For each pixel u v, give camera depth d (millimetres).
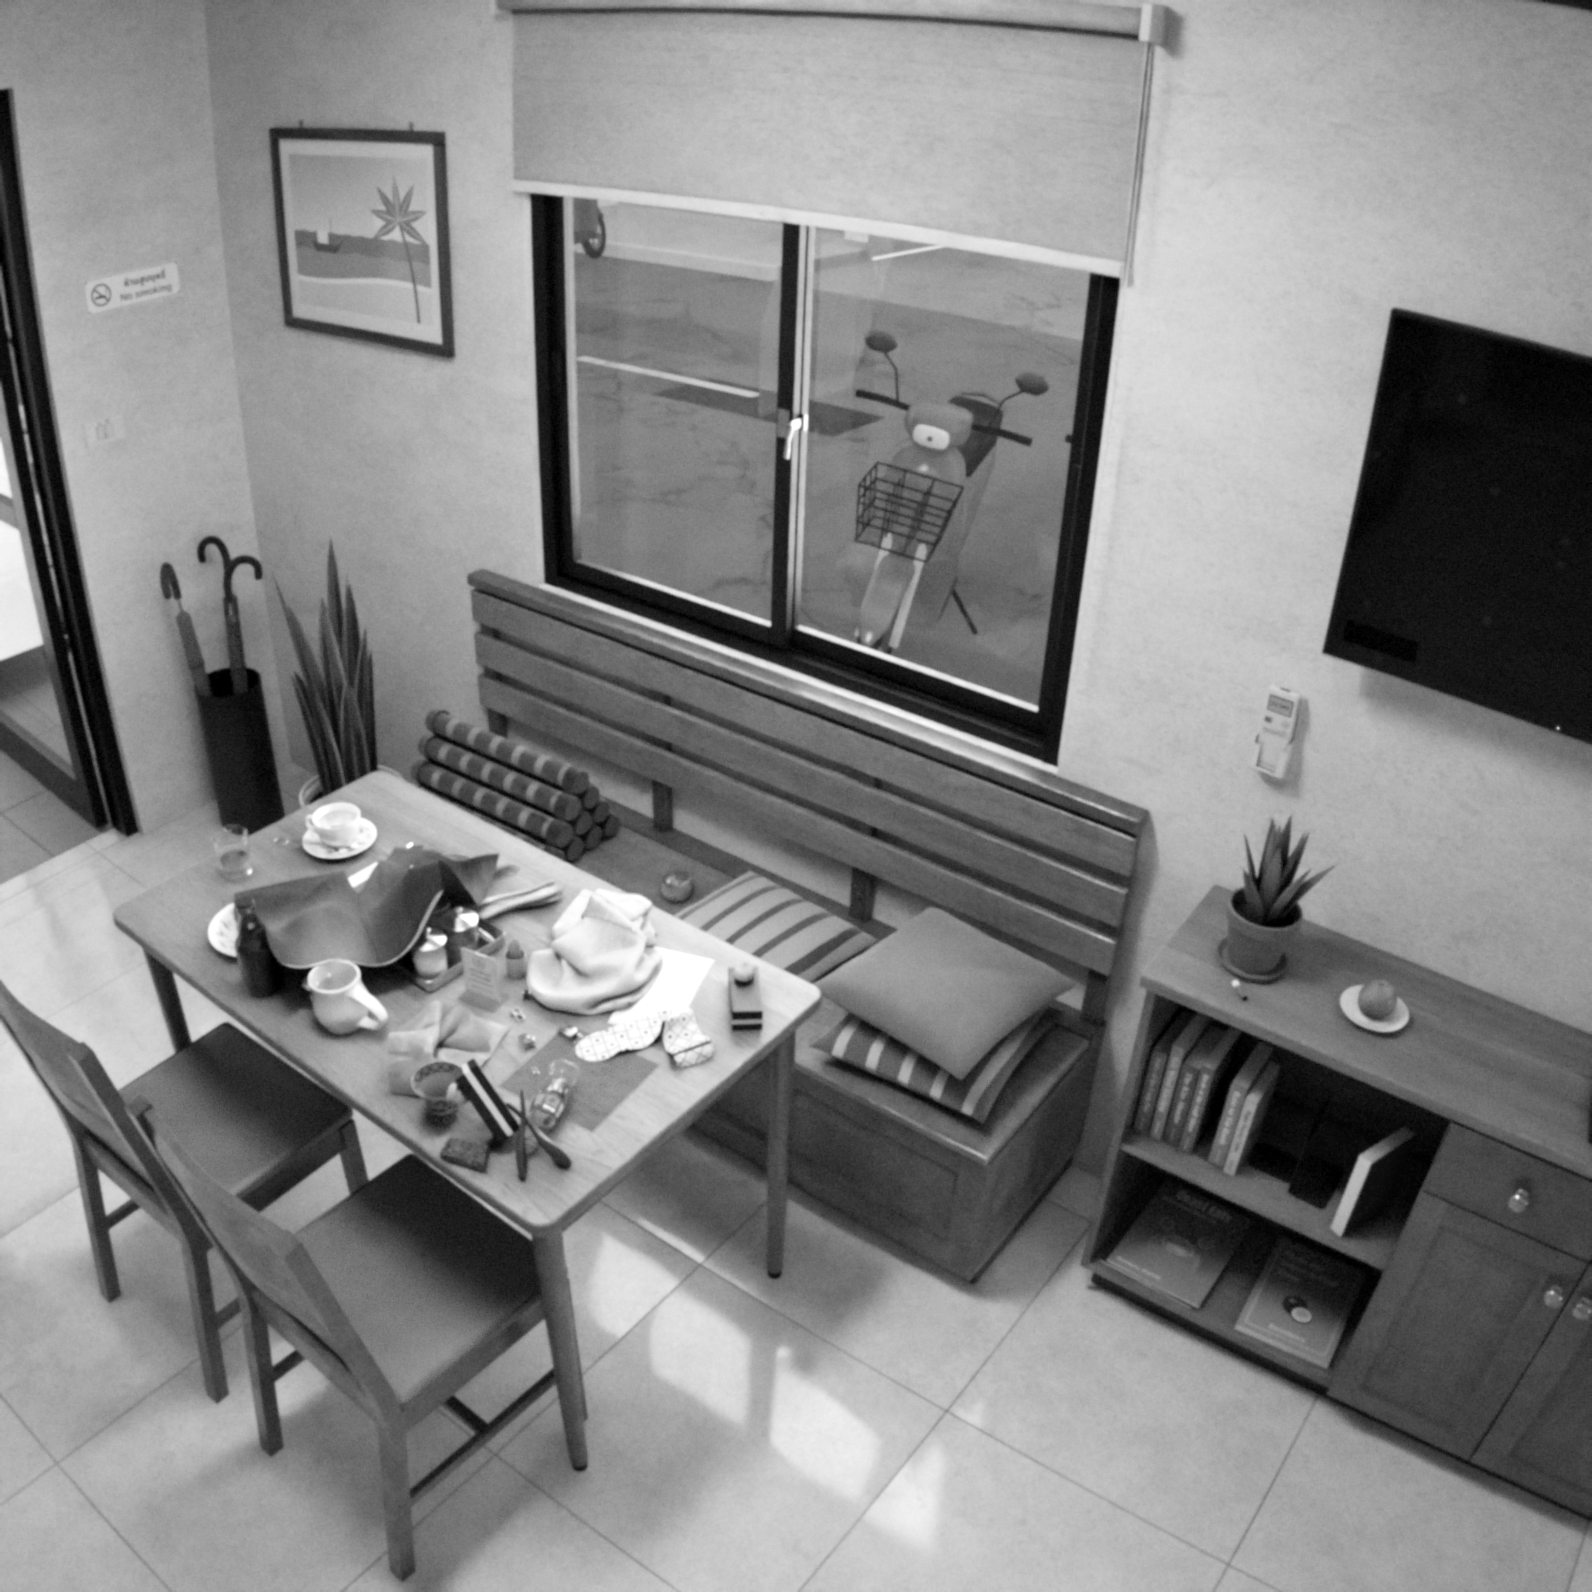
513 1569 2189
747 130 2426
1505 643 1957
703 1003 2361
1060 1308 2734
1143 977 2312
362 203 3131
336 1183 2927
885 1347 2642
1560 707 1943
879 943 2748
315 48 3013
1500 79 1679
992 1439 2464
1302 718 2307
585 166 2680
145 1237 2744
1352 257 1926
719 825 3306
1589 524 1807
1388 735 2223
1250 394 2120
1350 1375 2394
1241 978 2307
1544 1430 2175
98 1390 2405
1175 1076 2453
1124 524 2357
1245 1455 2428
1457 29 1681
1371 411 2013
